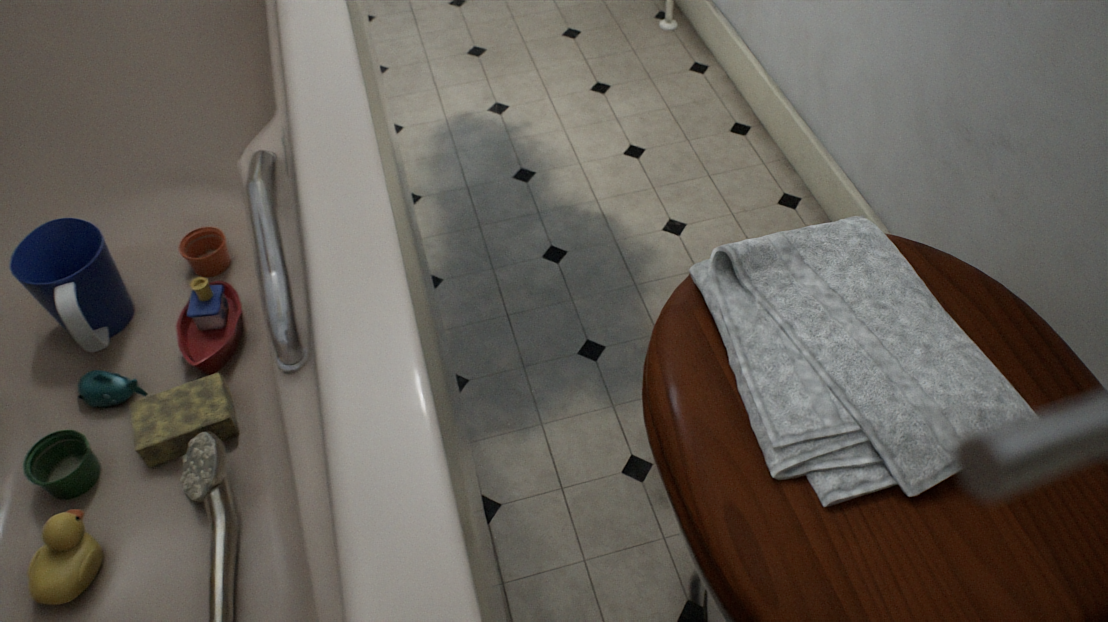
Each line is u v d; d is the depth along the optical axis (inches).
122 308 45.52
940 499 25.27
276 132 35.97
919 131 47.68
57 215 50.64
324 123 32.82
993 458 6.62
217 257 47.67
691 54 72.53
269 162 33.31
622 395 50.11
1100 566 23.75
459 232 59.59
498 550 44.15
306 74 35.02
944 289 30.58
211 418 40.39
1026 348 28.73
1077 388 27.62
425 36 76.07
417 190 62.66
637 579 42.84
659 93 69.14
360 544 21.44
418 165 64.51
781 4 59.83
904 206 50.77
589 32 75.39
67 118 50.76
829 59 55.26
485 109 68.71
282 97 37.59
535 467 47.23
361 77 34.83
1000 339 29.02
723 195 60.95
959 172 45.11
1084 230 37.68
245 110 51.80
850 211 55.85
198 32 51.05
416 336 25.81
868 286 29.08
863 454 25.81
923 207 48.94
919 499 25.30
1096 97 35.43
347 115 33.09
